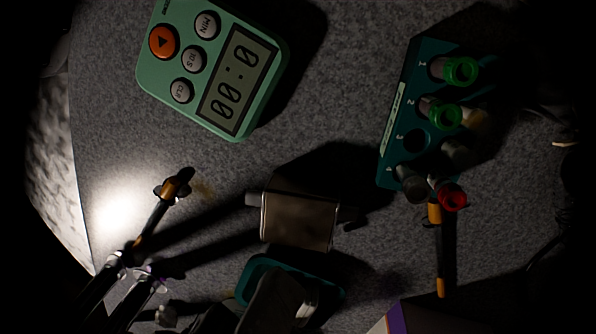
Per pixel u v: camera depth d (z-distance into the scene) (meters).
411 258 0.201
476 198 0.172
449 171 0.141
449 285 0.210
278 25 0.141
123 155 0.192
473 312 0.223
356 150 0.168
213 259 0.229
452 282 0.208
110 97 0.172
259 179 0.186
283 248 0.212
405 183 0.126
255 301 0.082
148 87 0.148
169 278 0.251
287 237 0.169
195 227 0.214
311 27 0.140
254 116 0.149
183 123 0.174
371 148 0.166
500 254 0.190
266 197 0.157
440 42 0.114
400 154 0.141
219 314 0.113
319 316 0.224
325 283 0.202
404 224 0.188
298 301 0.089
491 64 0.115
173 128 0.177
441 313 0.224
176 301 0.268
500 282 0.203
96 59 0.161
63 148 0.334
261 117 0.166
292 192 0.156
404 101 0.129
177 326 0.292
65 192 0.372
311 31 0.141
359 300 0.229
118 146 0.189
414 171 0.133
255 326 0.071
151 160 0.191
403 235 0.192
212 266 0.233
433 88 0.124
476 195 0.171
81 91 0.173
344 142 0.166
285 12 0.138
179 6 0.127
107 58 0.160
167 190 0.187
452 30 0.131
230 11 0.126
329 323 0.250
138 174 0.198
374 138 0.163
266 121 0.167
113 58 0.159
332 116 0.160
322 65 0.148
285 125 0.166
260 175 0.185
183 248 0.228
